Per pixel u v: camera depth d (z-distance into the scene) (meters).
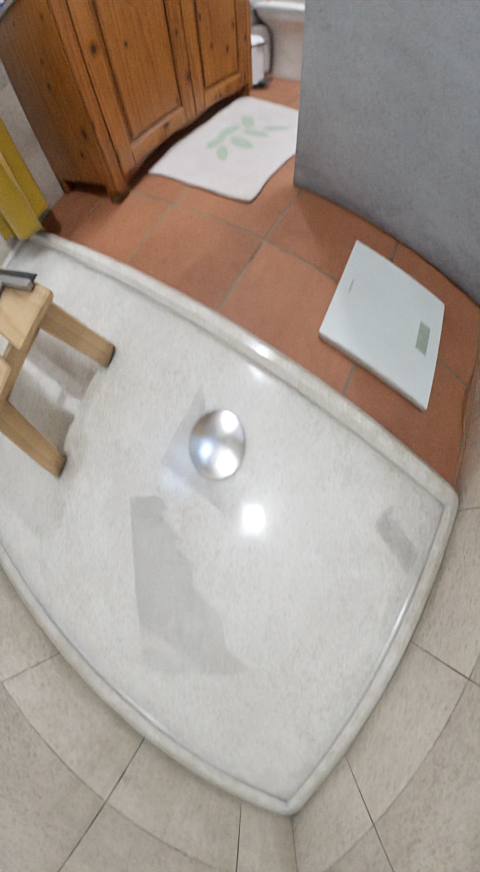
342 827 0.251
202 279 0.655
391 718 0.361
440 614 0.400
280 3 0.529
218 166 0.745
